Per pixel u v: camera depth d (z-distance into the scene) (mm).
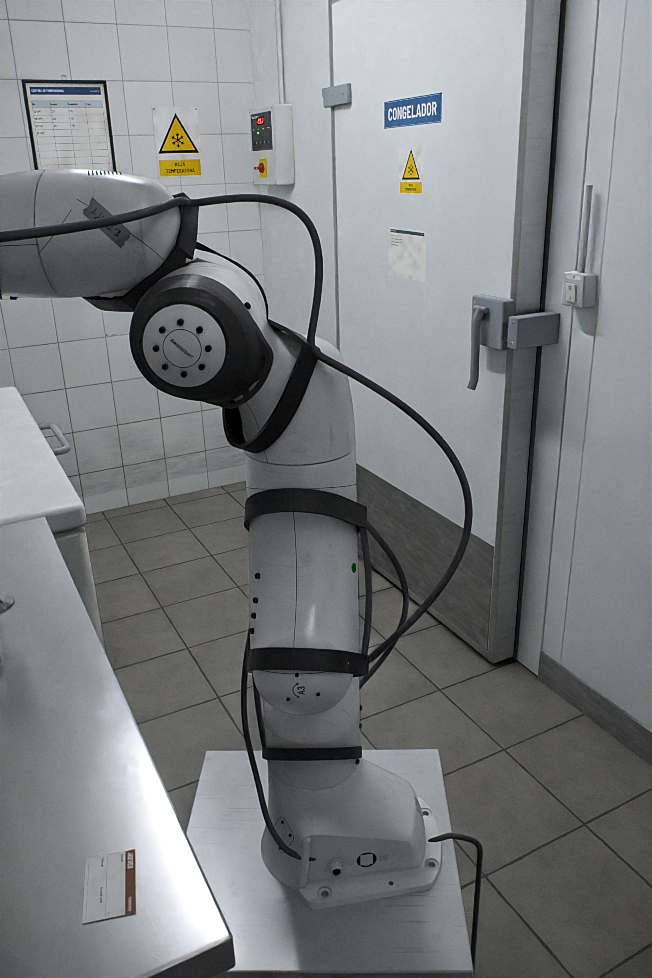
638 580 1920
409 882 887
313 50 2799
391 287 2484
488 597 2345
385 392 675
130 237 636
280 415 676
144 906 660
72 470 3507
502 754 2057
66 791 789
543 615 2284
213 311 606
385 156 2363
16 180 637
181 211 677
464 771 2004
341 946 824
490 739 2113
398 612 2736
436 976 797
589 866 1715
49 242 632
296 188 3143
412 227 2313
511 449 2132
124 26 3011
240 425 737
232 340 616
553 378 2046
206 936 632
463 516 2382
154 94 3145
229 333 613
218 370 623
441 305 2263
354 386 2845
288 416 682
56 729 879
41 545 1325
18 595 1167
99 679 965
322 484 715
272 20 3032
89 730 876
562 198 1888
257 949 824
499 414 2125
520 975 1485
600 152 1756
